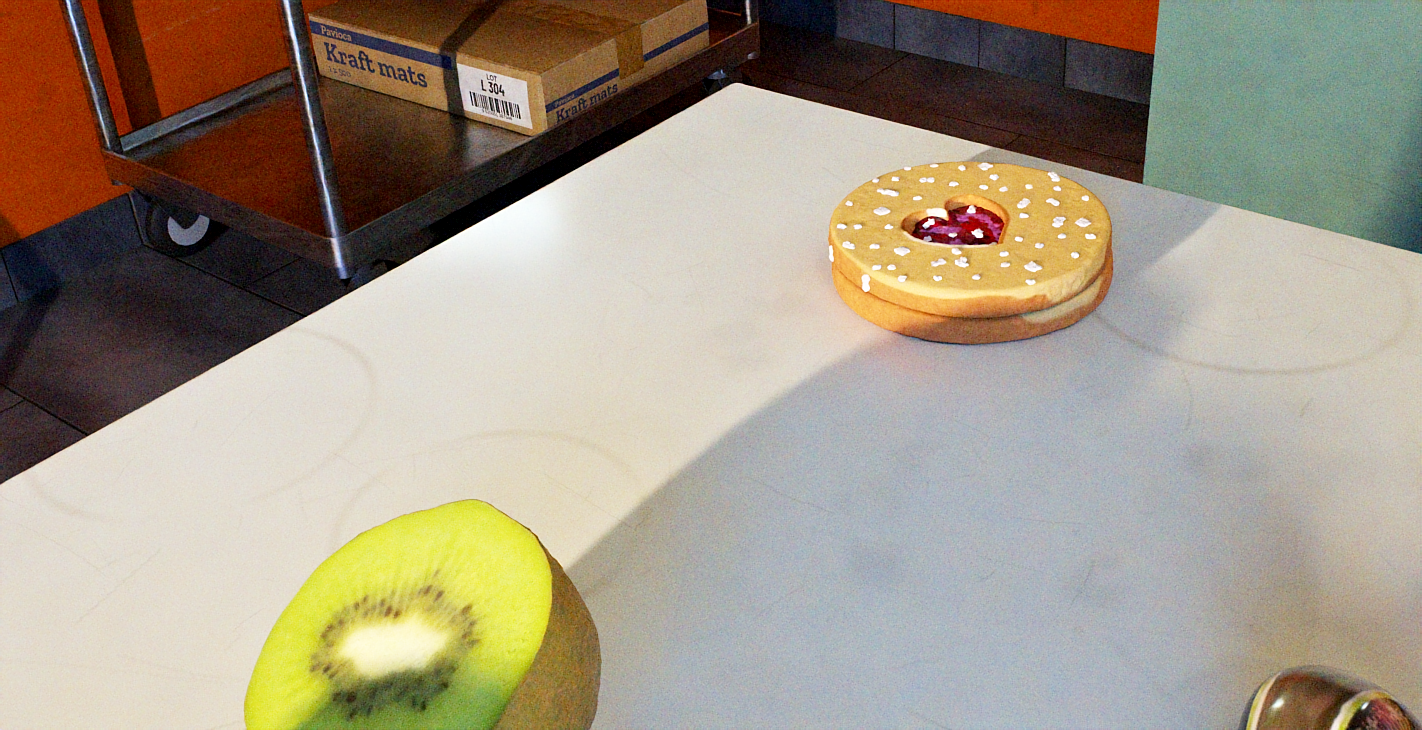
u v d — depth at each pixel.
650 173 0.457
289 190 1.865
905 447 0.334
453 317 0.393
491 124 1.990
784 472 0.329
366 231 1.730
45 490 0.341
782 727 0.268
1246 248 0.397
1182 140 1.782
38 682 0.289
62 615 0.305
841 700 0.272
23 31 1.895
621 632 0.291
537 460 0.339
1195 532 0.305
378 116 2.039
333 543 0.319
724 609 0.294
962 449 0.332
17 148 1.932
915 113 2.307
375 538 0.260
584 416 0.352
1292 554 0.297
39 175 1.966
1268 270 0.387
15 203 1.951
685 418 0.349
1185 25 1.717
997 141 2.208
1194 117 1.759
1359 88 1.625
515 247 0.423
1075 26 2.308
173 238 2.027
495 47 1.973
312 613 0.256
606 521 0.319
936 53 2.478
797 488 0.324
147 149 1.995
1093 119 2.250
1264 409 0.338
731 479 0.329
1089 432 0.335
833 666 0.280
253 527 0.325
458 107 2.014
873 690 0.274
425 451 0.344
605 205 0.441
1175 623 0.283
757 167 0.456
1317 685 0.233
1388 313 0.367
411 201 1.770
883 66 2.468
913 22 2.480
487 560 0.242
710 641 0.287
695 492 0.325
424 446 0.346
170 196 1.889
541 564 0.235
